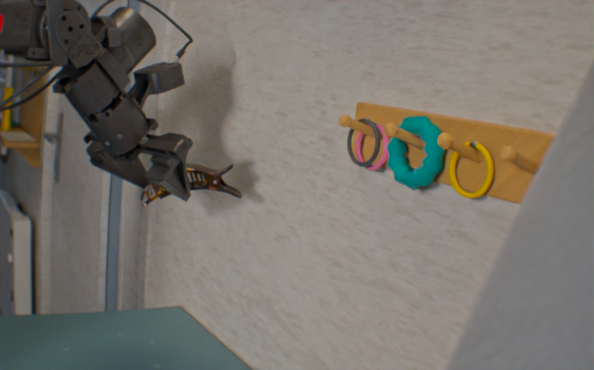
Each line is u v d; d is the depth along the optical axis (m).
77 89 0.611
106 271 1.520
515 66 0.495
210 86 0.956
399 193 0.606
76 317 0.891
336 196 0.688
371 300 0.631
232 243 0.878
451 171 0.518
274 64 0.806
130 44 0.642
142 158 1.157
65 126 1.876
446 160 0.539
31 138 2.101
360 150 0.622
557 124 0.459
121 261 1.360
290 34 0.778
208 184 0.735
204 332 0.916
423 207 0.578
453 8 0.555
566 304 0.178
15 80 2.704
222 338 0.896
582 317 0.172
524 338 0.182
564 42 0.454
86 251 1.630
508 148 0.424
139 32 0.650
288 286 0.757
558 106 0.459
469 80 0.538
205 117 0.965
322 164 0.712
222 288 0.899
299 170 0.749
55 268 1.972
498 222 0.503
